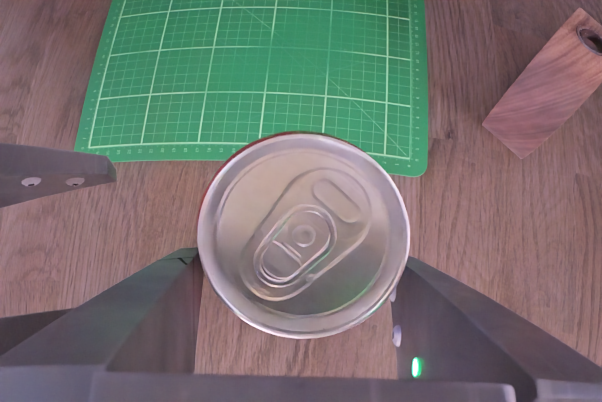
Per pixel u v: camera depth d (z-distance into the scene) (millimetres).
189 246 400
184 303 124
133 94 382
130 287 104
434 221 377
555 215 363
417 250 382
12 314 423
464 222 374
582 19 202
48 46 384
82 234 407
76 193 402
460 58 350
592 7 315
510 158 360
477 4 337
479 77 351
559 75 227
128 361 75
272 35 363
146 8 367
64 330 79
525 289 376
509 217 369
